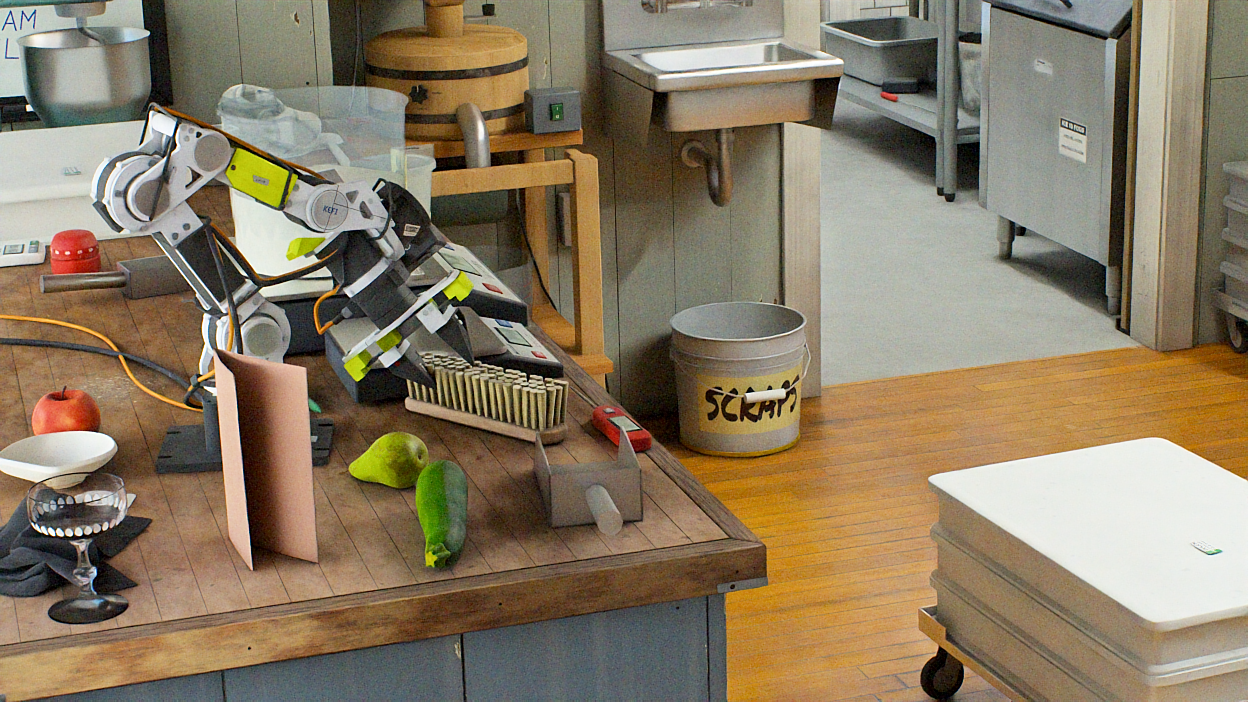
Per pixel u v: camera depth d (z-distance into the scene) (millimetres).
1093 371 5567
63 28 4065
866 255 6701
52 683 1952
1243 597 3253
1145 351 5713
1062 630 3440
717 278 5295
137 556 2144
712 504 2234
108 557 2144
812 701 3854
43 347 2822
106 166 2278
